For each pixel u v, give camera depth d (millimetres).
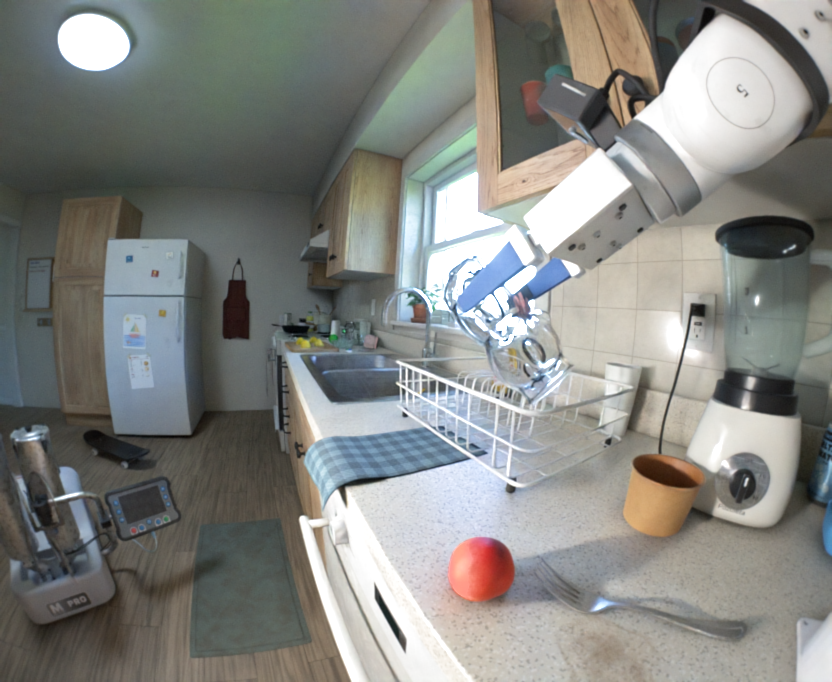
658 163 133
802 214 223
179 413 2068
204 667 489
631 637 128
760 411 213
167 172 2066
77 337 1691
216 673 485
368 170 1639
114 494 705
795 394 194
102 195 1983
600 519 288
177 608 678
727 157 88
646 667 98
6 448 969
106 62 600
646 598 161
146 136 1428
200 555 991
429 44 774
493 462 386
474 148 1259
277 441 2380
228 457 1967
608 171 151
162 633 544
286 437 2120
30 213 1507
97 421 1860
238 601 812
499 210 587
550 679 112
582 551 240
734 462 223
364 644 386
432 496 357
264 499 1555
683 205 142
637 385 526
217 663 523
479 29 550
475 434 573
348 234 1639
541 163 452
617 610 158
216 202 2636
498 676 121
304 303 3224
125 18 467
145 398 1916
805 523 147
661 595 158
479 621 171
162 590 728
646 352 557
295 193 3009
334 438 495
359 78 1275
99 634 394
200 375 2625
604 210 159
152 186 2262
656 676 87
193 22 664
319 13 797
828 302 209
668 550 210
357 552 354
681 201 140
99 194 1962
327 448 458
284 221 3010
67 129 955
